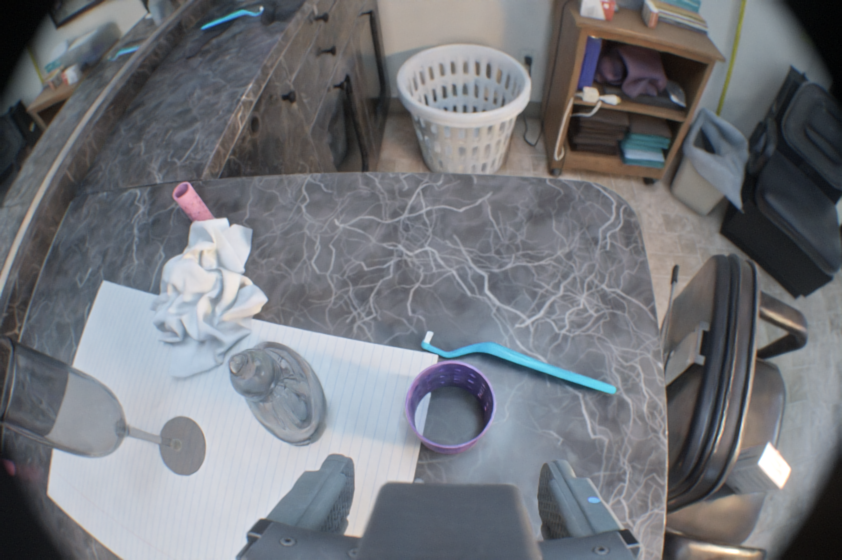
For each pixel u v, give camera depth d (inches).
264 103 24.08
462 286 14.53
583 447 11.61
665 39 36.45
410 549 2.27
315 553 3.18
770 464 18.54
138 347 14.13
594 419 12.00
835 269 36.08
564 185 16.35
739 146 53.39
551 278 14.44
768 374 27.67
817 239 37.45
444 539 2.40
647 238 57.40
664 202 60.40
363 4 44.69
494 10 51.85
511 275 14.60
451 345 13.57
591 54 43.99
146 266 15.99
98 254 16.68
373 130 56.86
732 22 41.39
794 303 49.46
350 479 6.53
